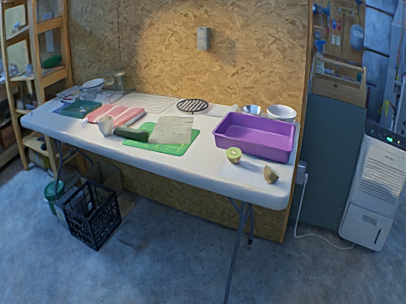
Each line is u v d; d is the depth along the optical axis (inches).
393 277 46.25
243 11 44.34
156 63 57.75
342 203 57.28
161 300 49.97
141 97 57.34
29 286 47.44
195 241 64.07
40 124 50.13
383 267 49.80
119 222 68.48
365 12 96.31
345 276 50.74
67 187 82.06
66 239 62.32
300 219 65.03
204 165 34.87
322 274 52.59
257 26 44.39
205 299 50.32
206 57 51.78
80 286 50.72
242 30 46.05
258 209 60.81
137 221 69.82
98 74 67.66
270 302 48.63
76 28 64.86
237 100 52.57
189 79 55.66
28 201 74.41
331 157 54.63
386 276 47.26
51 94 76.54
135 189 79.07
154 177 72.81
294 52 43.15
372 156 46.70
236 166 34.53
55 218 68.79
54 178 82.81
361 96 46.18
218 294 51.26
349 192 55.99
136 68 60.87
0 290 43.53
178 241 64.08
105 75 66.54
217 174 33.10
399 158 42.01
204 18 48.37
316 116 52.92
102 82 63.46
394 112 82.09
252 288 52.01
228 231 66.68
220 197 64.69
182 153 37.36
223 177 32.54
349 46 108.98
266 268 56.18
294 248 60.35
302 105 46.92
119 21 57.45
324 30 112.76
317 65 57.77
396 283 44.46
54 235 62.99
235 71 50.21
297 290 50.18
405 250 51.96
